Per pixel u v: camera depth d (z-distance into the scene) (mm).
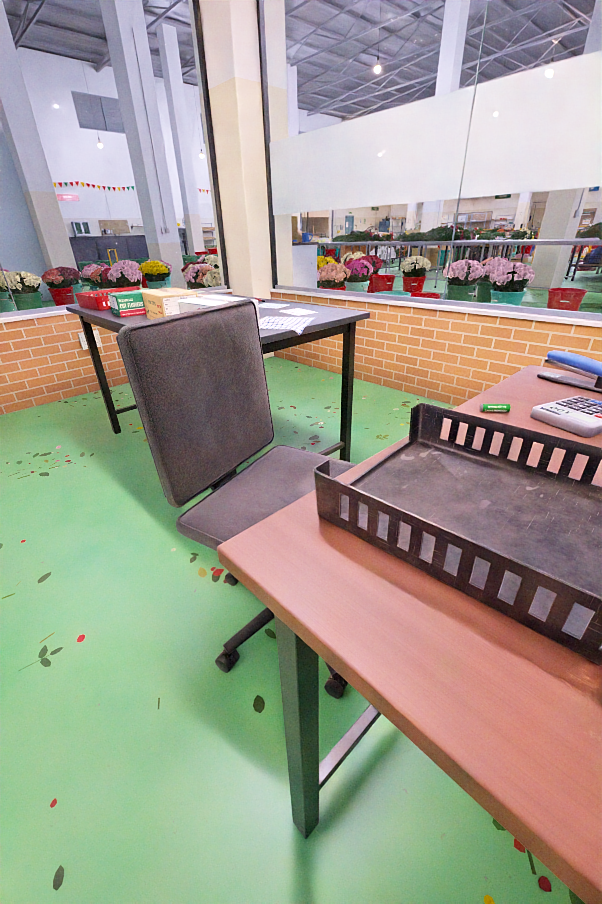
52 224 7480
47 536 1596
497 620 332
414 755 889
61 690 1044
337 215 27339
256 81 2844
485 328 2314
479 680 289
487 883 712
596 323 1917
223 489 1034
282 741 922
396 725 282
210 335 931
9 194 7278
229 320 978
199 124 19377
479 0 14443
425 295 4605
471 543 326
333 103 21702
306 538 429
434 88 21838
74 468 2070
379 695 285
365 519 448
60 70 15340
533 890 703
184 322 866
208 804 824
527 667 296
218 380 986
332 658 318
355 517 414
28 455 2214
